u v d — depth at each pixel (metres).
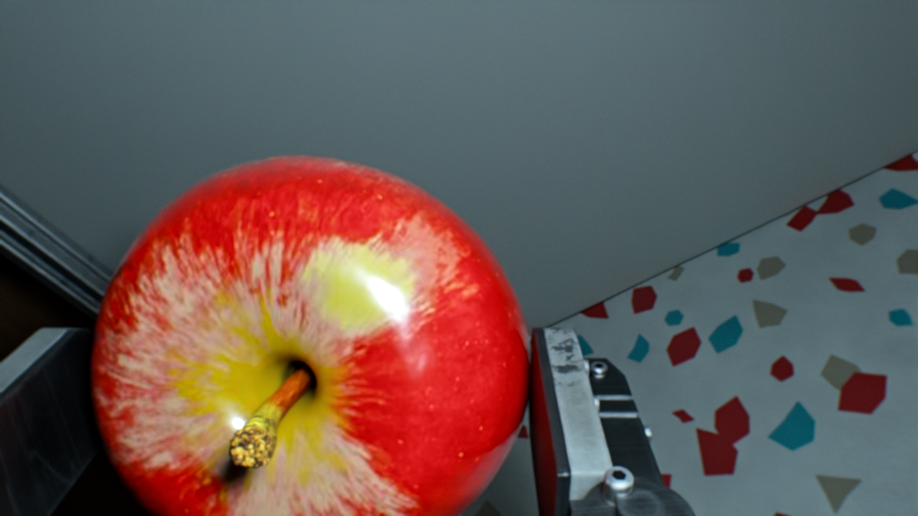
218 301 0.095
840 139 0.383
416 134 0.345
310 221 0.096
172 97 0.315
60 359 0.103
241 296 0.095
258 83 0.316
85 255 0.360
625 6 0.316
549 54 0.326
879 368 0.327
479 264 0.107
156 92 0.312
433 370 0.096
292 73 0.315
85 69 0.301
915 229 0.365
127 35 0.294
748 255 0.409
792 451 0.322
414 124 0.341
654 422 0.368
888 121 0.380
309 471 0.095
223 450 0.095
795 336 0.360
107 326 0.100
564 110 0.347
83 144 0.323
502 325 0.105
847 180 0.404
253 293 0.095
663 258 0.425
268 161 0.109
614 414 0.094
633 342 0.410
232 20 0.296
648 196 0.391
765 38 0.336
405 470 0.096
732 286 0.401
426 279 0.098
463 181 0.367
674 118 0.359
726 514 0.318
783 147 0.382
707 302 0.402
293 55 0.310
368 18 0.303
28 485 0.095
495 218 0.387
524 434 0.405
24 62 0.295
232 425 0.096
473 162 0.360
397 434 0.095
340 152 0.346
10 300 0.627
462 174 0.364
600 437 0.083
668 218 0.404
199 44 0.300
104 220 0.352
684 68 0.341
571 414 0.087
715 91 0.352
